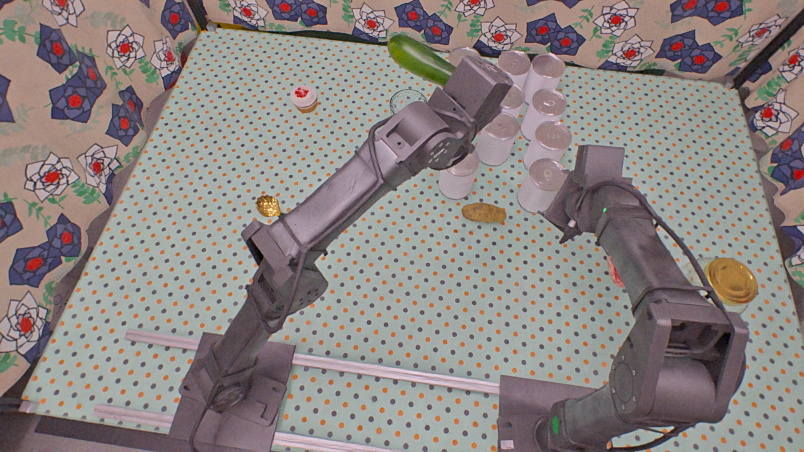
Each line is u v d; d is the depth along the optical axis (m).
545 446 0.686
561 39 1.112
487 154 0.974
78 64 0.819
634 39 1.061
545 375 0.809
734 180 1.005
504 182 0.994
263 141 1.036
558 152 0.911
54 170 0.806
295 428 0.764
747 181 1.004
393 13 1.112
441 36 1.135
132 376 0.799
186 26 1.146
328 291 0.875
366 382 0.799
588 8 1.019
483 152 0.979
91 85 0.853
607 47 1.089
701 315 0.393
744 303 0.681
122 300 0.861
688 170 1.016
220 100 1.089
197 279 0.882
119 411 0.754
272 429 0.739
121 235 0.923
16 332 0.758
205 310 0.854
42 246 0.807
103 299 0.861
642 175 1.008
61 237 0.842
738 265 0.710
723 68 1.112
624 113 1.088
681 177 1.007
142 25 0.972
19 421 1.398
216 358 0.620
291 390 0.792
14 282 0.776
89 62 0.862
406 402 0.785
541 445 0.706
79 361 0.809
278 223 0.479
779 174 0.981
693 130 1.068
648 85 1.131
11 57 0.702
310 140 1.039
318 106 1.085
